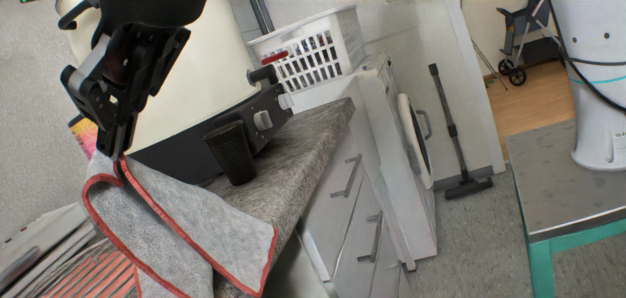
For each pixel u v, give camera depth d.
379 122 1.572
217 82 0.695
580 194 0.455
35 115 0.753
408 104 1.770
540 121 2.621
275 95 0.831
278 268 0.640
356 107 1.345
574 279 1.222
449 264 1.637
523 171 0.574
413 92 2.157
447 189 2.202
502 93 3.522
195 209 0.354
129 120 0.286
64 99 0.851
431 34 2.040
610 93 0.443
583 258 1.293
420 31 2.046
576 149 0.531
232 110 0.710
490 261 1.540
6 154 0.653
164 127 0.657
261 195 0.548
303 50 1.561
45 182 0.741
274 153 0.737
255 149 0.691
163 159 0.673
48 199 0.737
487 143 2.162
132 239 0.279
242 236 0.395
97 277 0.454
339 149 0.878
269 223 0.455
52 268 0.521
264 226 0.428
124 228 0.280
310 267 0.627
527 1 3.695
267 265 0.392
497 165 2.191
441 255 1.721
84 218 0.623
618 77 0.430
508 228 1.694
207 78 0.682
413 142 1.666
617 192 0.419
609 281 1.121
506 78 3.926
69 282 0.467
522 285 1.328
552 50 3.434
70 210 0.598
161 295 0.318
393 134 1.578
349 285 0.697
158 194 0.321
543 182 0.522
